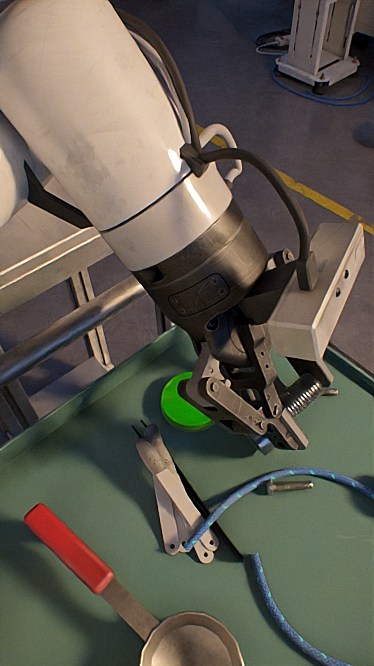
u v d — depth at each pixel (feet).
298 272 0.827
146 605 1.026
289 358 1.233
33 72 0.733
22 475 1.205
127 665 0.963
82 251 1.803
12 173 0.852
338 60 8.844
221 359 0.982
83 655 0.975
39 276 1.738
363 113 7.715
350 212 6.253
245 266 0.920
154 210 0.835
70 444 1.253
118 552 1.092
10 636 0.998
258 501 1.155
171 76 0.829
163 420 1.289
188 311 0.942
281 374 1.369
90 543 1.105
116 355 4.965
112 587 0.974
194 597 1.033
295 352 0.841
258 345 1.017
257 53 9.078
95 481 1.192
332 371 1.372
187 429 1.255
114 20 0.776
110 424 1.285
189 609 1.020
